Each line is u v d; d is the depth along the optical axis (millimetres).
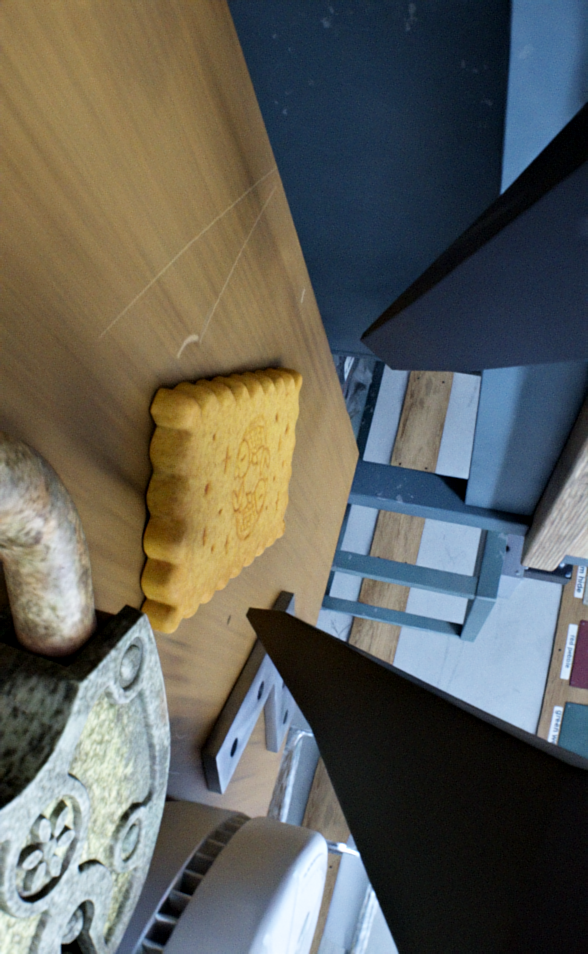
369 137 504
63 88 70
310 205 601
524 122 266
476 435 582
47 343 79
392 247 629
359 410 1486
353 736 63
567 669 2446
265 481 150
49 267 76
